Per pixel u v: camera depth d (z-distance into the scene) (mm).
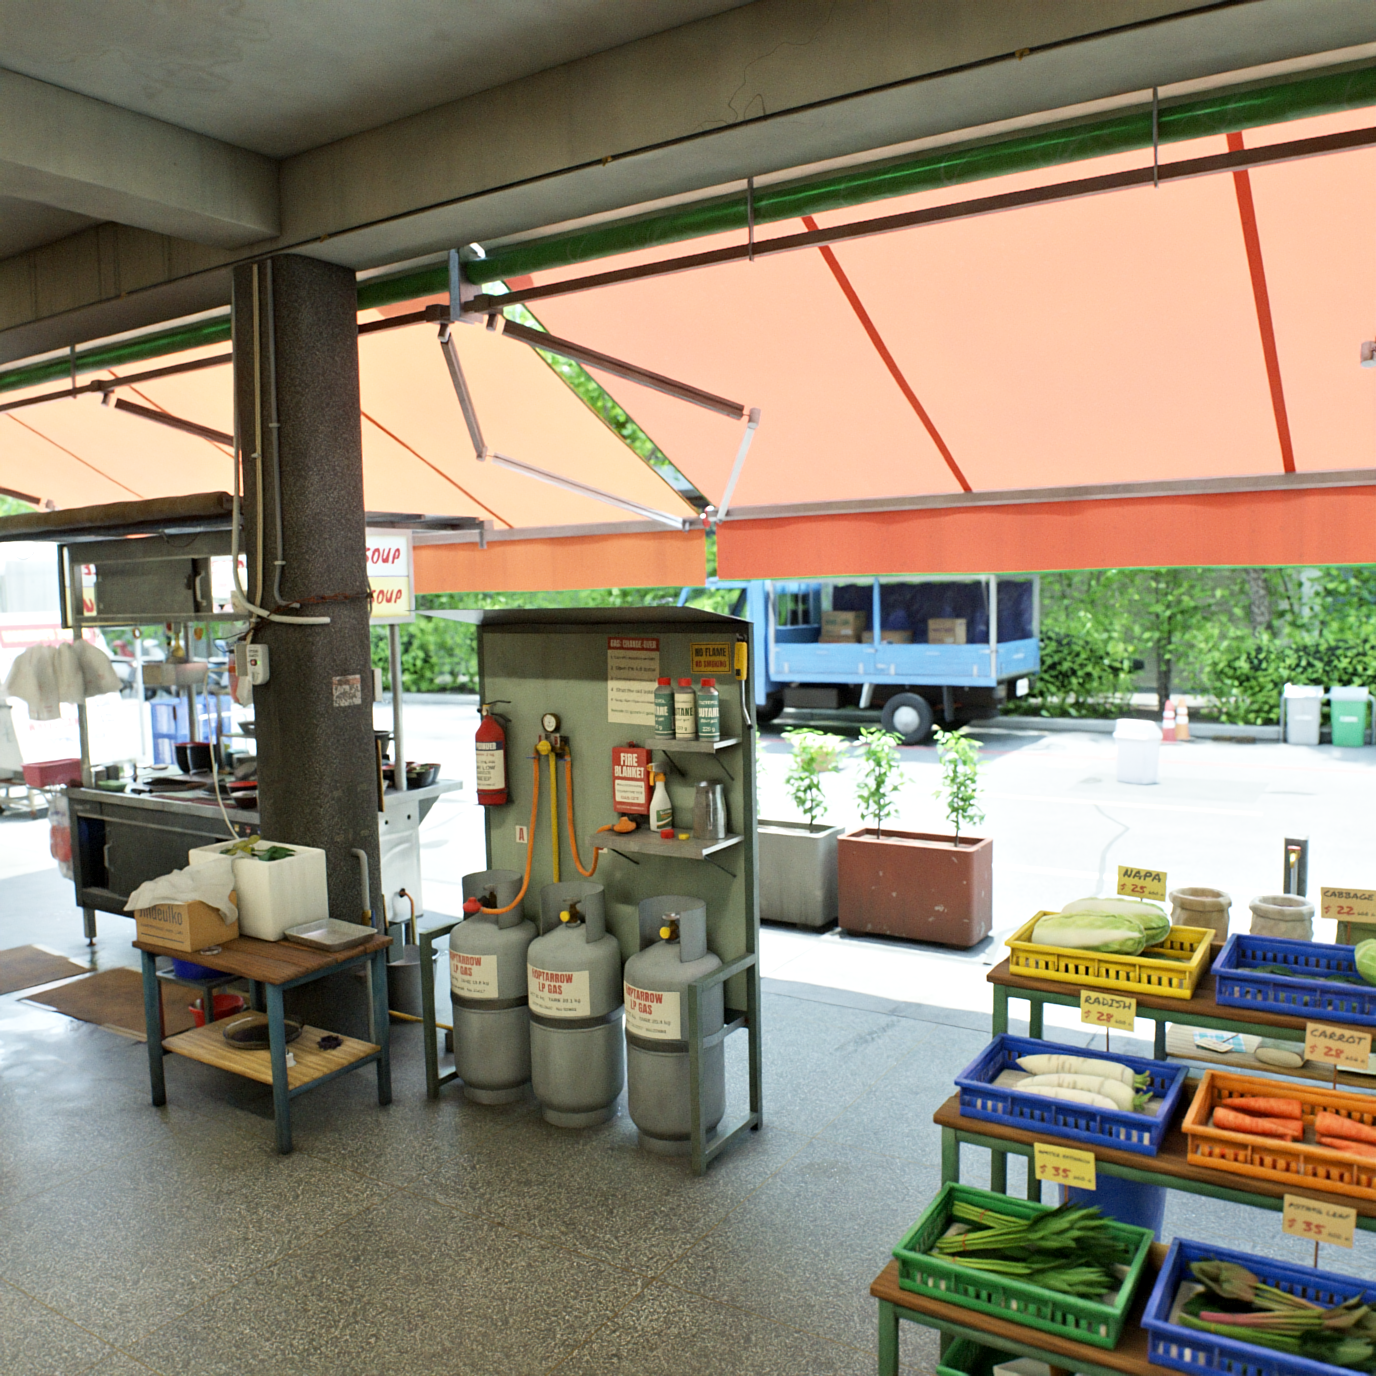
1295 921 3863
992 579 12205
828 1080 4207
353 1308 2883
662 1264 3062
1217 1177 2074
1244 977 2328
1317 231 3227
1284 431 4097
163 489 7043
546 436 5378
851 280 3892
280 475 4272
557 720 4092
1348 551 4267
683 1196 3413
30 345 5497
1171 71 2821
